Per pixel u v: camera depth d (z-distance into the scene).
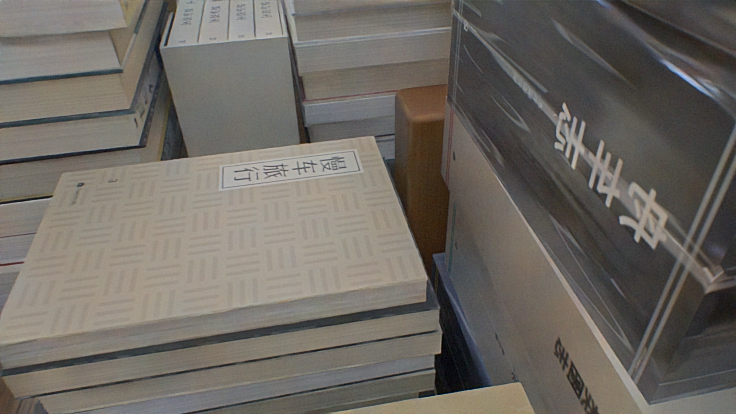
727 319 0.172
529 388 0.310
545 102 0.241
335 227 0.307
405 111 0.471
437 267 0.468
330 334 0.281
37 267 0.288
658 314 0.184
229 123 0.483
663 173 0.172
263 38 0.443
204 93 0.462
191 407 0.298
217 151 0.497
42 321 0.259
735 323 0.175
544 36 0.234
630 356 0.204
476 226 0.356
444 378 0.495
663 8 0.151
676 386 0.192
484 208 0.336
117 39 0.354
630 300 0.199
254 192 0.335
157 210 0.323
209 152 0.496
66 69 0.348
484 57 0.303
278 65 0.459
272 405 0.310
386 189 0.333
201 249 0.295
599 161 0.205
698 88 0.153
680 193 0.166
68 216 0.321
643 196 0.183
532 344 0.287
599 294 0.219
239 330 0.273
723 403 0.197
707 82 0.149
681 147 0.162
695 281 0.165
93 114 0.367
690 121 0.157
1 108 0.357
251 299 0.266
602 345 0.218
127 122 0.377
